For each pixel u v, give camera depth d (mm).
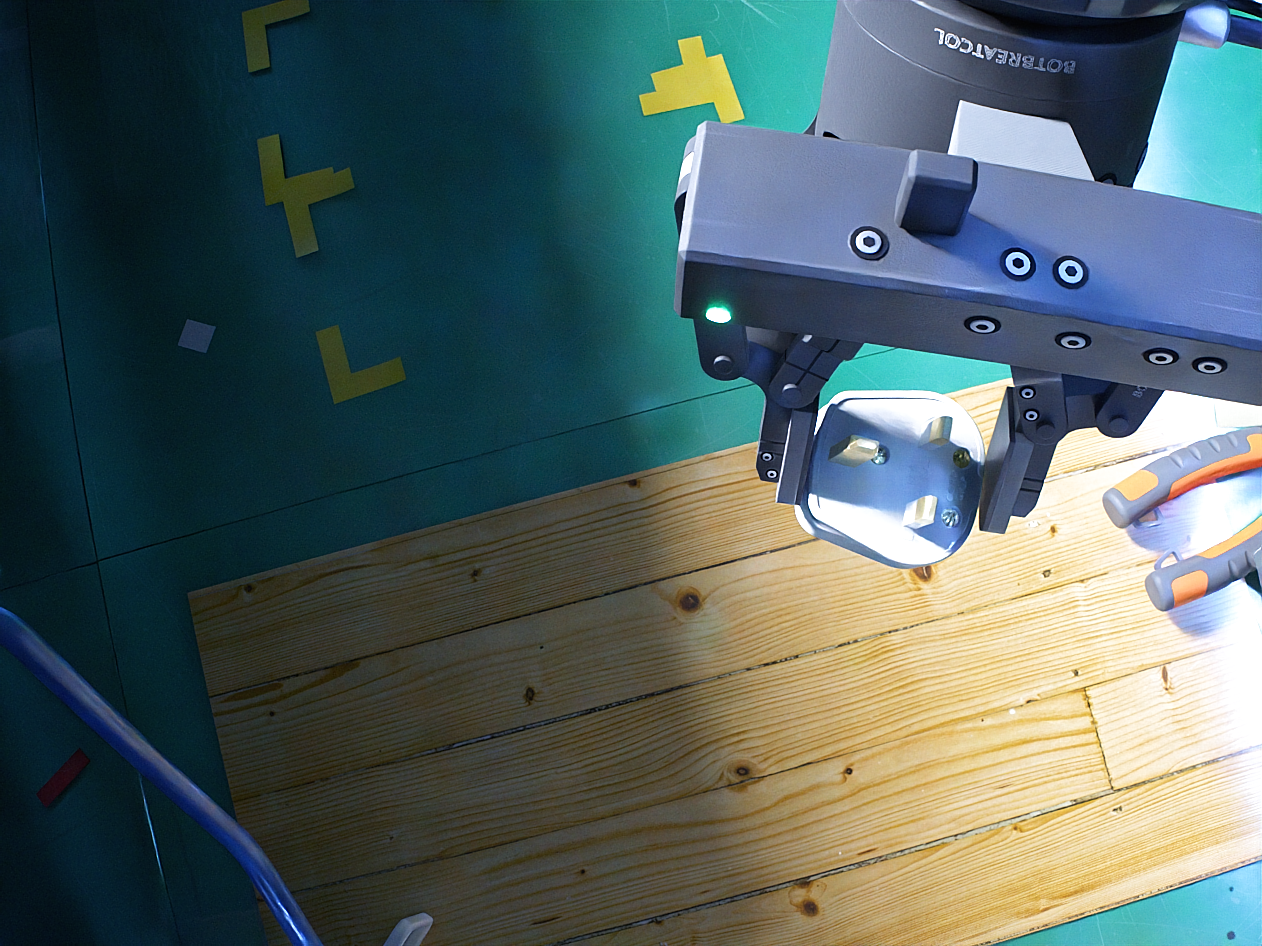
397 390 782
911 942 744
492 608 765
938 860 750
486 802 752
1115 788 755
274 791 751
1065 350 301
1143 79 323
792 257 287
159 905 745
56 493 774
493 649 762
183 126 803
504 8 814
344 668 760
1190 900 749
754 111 806
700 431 781
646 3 815
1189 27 334
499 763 755
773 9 815
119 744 386
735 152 293
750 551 770
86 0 815
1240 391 307
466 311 789
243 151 801
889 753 757
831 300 295
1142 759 757
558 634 764
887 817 753
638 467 778
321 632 763
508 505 774
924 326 300
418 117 804
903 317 298
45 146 802
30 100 807
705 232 288
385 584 767
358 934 742
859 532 448
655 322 788
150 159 800
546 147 802
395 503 774
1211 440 761
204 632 762
